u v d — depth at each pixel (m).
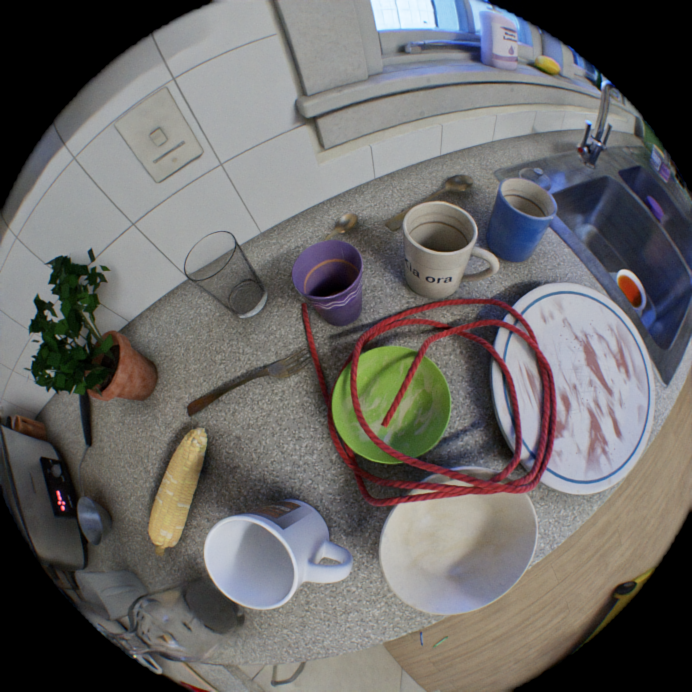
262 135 0.307
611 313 0.289
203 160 0.296
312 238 0.431
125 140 0.202
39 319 0.220
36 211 0.174
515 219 0.294
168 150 0.250
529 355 0.302
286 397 0.349
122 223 0.297
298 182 0.402
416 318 0.359
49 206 0.190
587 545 0.826
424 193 0.433
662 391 0.257
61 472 0.321
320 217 0.445
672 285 0.372
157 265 0.390
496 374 0.288
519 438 0.252
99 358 0.333
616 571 0.686
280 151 0.341
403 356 0.306
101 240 0.293
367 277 0.390
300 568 0.182
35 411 0.415
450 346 0.340
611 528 0.816
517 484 0.214
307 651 0.228
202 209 0.358
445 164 0.456
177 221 0.350
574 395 0.276
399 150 0.424
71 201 0.214
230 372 0.373
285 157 0.353
